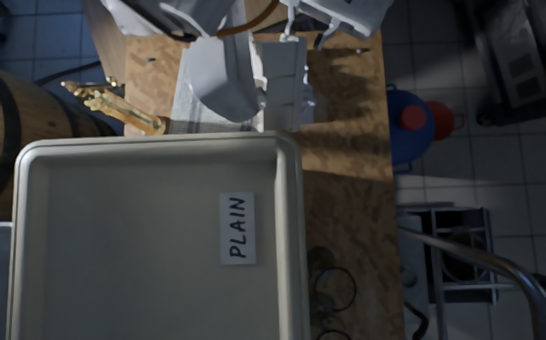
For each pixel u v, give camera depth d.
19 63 1.303
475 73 1.276
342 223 0.506
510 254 1.193
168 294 0.286
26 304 0.277
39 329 0.283
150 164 0.300
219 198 0.295
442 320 0.481
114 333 0.283
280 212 0.285
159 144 0.291
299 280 0.277
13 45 1.313
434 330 1.165
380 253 0.500
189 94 0.531
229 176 0.298
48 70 1.298
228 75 0.198
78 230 0.294
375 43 0.540
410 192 1.224
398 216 0.771
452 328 1.165
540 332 0.292
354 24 0.317
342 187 0.513
